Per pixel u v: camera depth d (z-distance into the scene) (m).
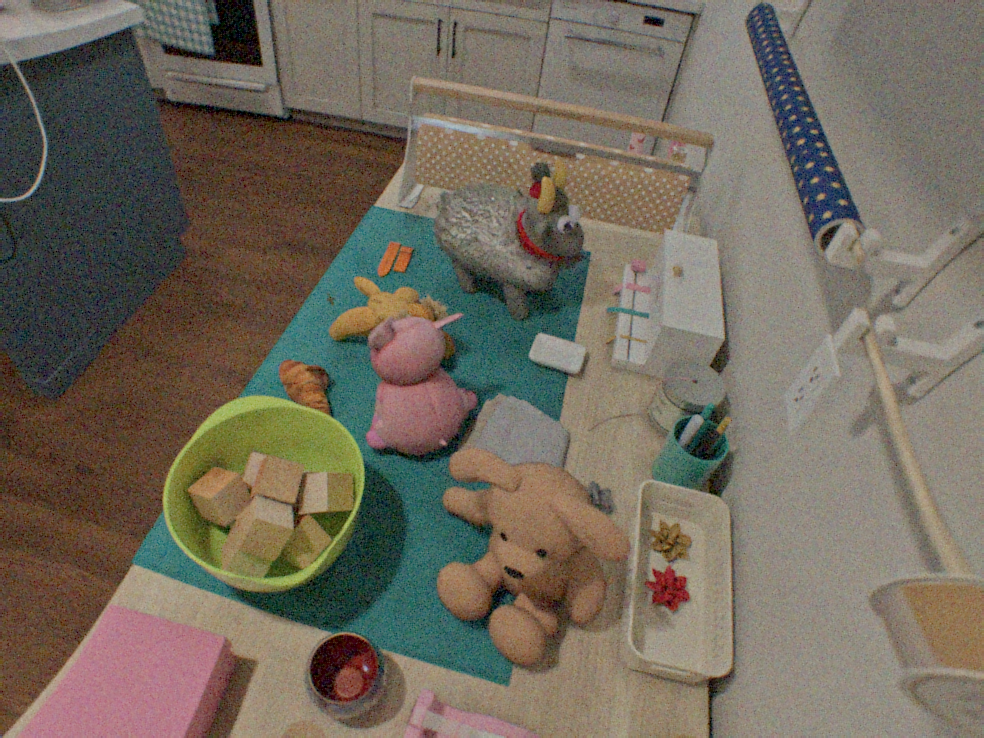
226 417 0.760
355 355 1.047
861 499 0.526
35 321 1.675
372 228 1.313
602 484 0.902
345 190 2.771
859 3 0.833
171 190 2.150
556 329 1.131
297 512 0.803
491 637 0.691
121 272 1.995
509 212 1.056
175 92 3.178
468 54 2.684
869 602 0.324
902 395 0.503
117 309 2.021
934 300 0.494
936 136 0.563
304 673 0.634
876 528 0.494
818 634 0.538
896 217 0.580
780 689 0.578
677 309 1.005
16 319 1.612
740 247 1.109
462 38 2.630
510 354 1.077
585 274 1.255
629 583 0.761
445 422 0.866
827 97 0.828
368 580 0.773
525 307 1.122
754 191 1.094
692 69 2.223
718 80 1.663
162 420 1.808
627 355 1.081
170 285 2.234
